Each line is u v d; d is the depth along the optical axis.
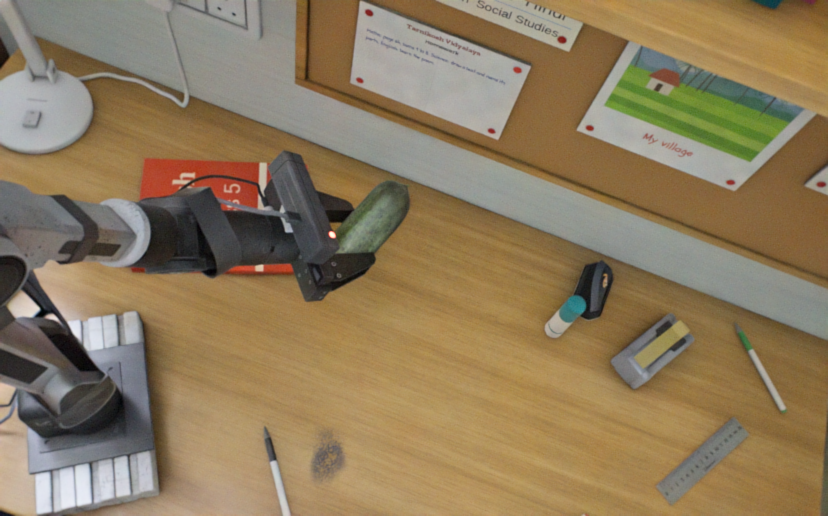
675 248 1.032
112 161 1.026
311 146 1.092
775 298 1.056
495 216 1.094
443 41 0.818
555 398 0.986
